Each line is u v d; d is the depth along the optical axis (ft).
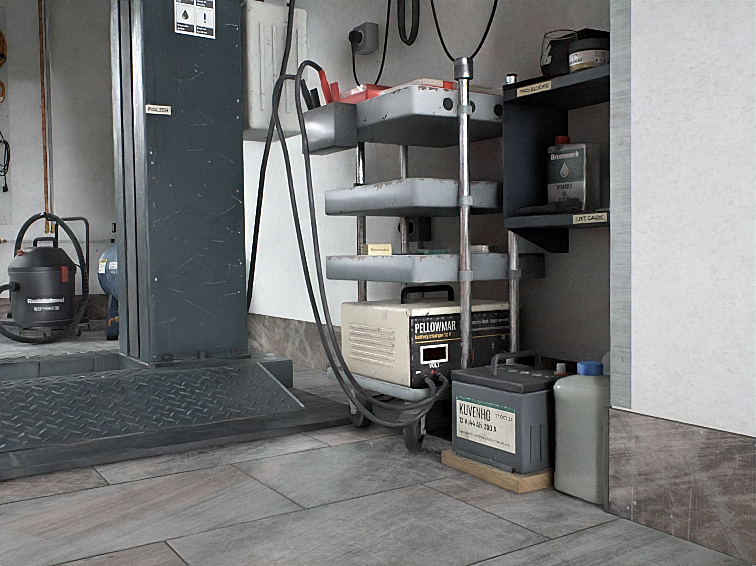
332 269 6.284
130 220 7.858
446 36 7.088
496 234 6.601
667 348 3.858
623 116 4.029
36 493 4.677
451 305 5.853
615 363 4.131
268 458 5.400
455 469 5.062
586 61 4.876
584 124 5.729
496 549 3.700
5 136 16.047
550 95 5.269
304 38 8.272
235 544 3.812
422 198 5.310
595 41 4.853
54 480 4.942
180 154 7.536
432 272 5.376
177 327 7.568
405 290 6.120
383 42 7.979
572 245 5.872
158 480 4.910
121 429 5.921
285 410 6.630
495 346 6.018
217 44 7.715
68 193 16.831
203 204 7.680
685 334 3.768
